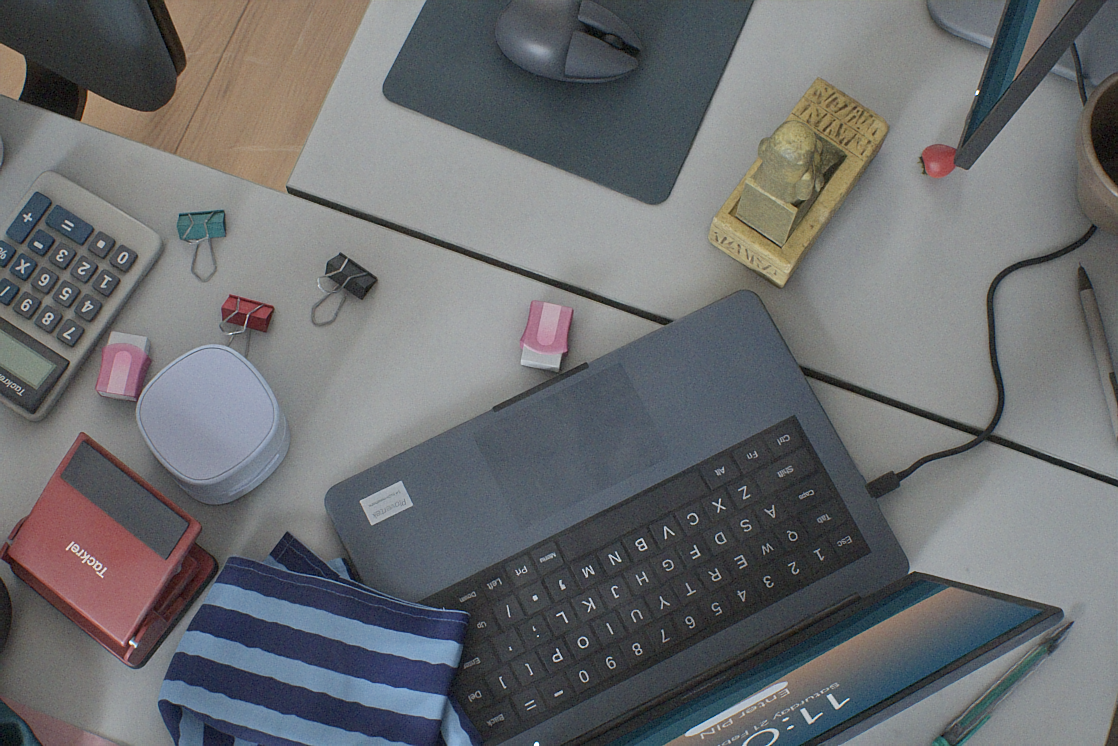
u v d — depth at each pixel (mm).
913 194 1175
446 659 1037
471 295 1146
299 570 1082
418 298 1145
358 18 2036
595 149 1178
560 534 1080
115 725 1053
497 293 1147
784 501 1088
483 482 1090
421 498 1086
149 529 1017
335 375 1127
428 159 1177
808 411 1108
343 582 1057
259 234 1158
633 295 1148
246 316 1118
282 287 1146
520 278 1151
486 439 1099
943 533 1099
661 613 1065
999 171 1181
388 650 1046
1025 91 963
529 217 1165
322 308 1142
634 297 1148
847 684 907
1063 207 1173
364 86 1194
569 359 1133
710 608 1066
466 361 1132
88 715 1054
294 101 2001
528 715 1044
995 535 1099
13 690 1058
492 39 1204
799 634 1051
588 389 1111
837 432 1120
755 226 1120
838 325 1143
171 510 1015
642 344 1121
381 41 1206
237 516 1097
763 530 1083
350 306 1143
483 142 1182
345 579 1057
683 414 1106
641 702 1048
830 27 1215
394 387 1125
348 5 2042
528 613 1064
